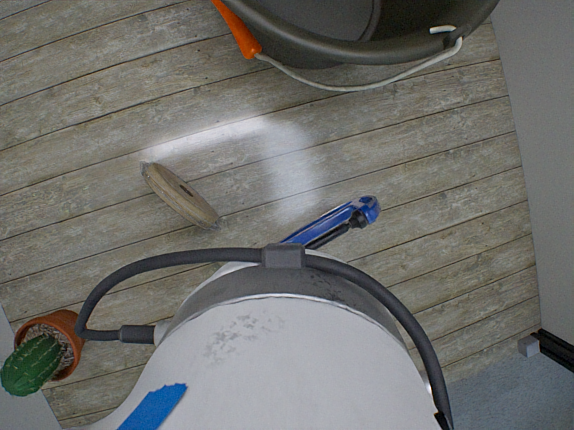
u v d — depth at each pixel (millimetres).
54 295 496
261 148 516
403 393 60
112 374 523
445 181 565
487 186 578
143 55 475
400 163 550
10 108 454
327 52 281
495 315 613
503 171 580
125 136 485
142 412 55
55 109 465
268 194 526
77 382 516
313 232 501
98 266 501
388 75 530
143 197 500
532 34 474
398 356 77
